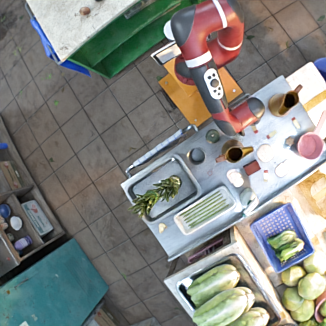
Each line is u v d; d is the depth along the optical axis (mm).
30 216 2209
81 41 1416
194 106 2131
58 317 1689
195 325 2330
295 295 1370
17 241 1960
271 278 1552
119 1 1354
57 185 2446
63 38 1435
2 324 1272
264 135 1326
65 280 1998
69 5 1410
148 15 1727
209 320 1038
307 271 1396
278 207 1463
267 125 1318
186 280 1271
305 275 1400
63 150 2399
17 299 1490
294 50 1951
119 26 1771
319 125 1195
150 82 2193
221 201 1387
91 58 1830
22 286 1595
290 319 1392
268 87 1298
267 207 1520
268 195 1349
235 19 768
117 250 2393
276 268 1448
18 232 2126
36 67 2382
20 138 2484
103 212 2380
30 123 2445
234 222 1345
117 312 2469
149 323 2297
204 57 826
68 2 1410
